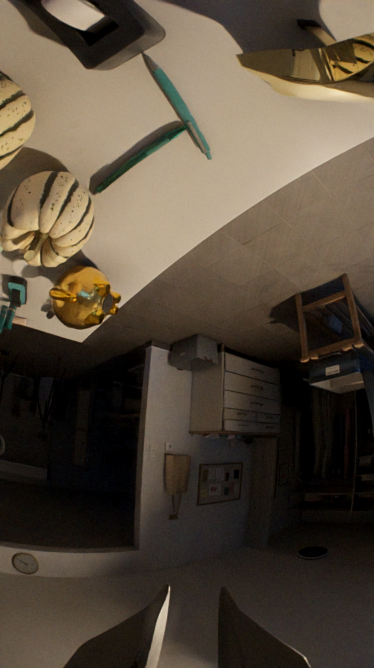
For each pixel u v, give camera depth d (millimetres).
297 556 2221
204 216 325
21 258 359
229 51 110
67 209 229
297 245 1360
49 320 650
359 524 2815
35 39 71
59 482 5390
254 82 139
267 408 2931
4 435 4699
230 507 2894
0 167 163
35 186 207
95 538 2760
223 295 1951
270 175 248
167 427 2680
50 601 1076
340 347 1467
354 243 1239
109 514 4077
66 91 142
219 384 2637
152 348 2806
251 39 94
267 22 72
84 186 272
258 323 2337
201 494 2685
